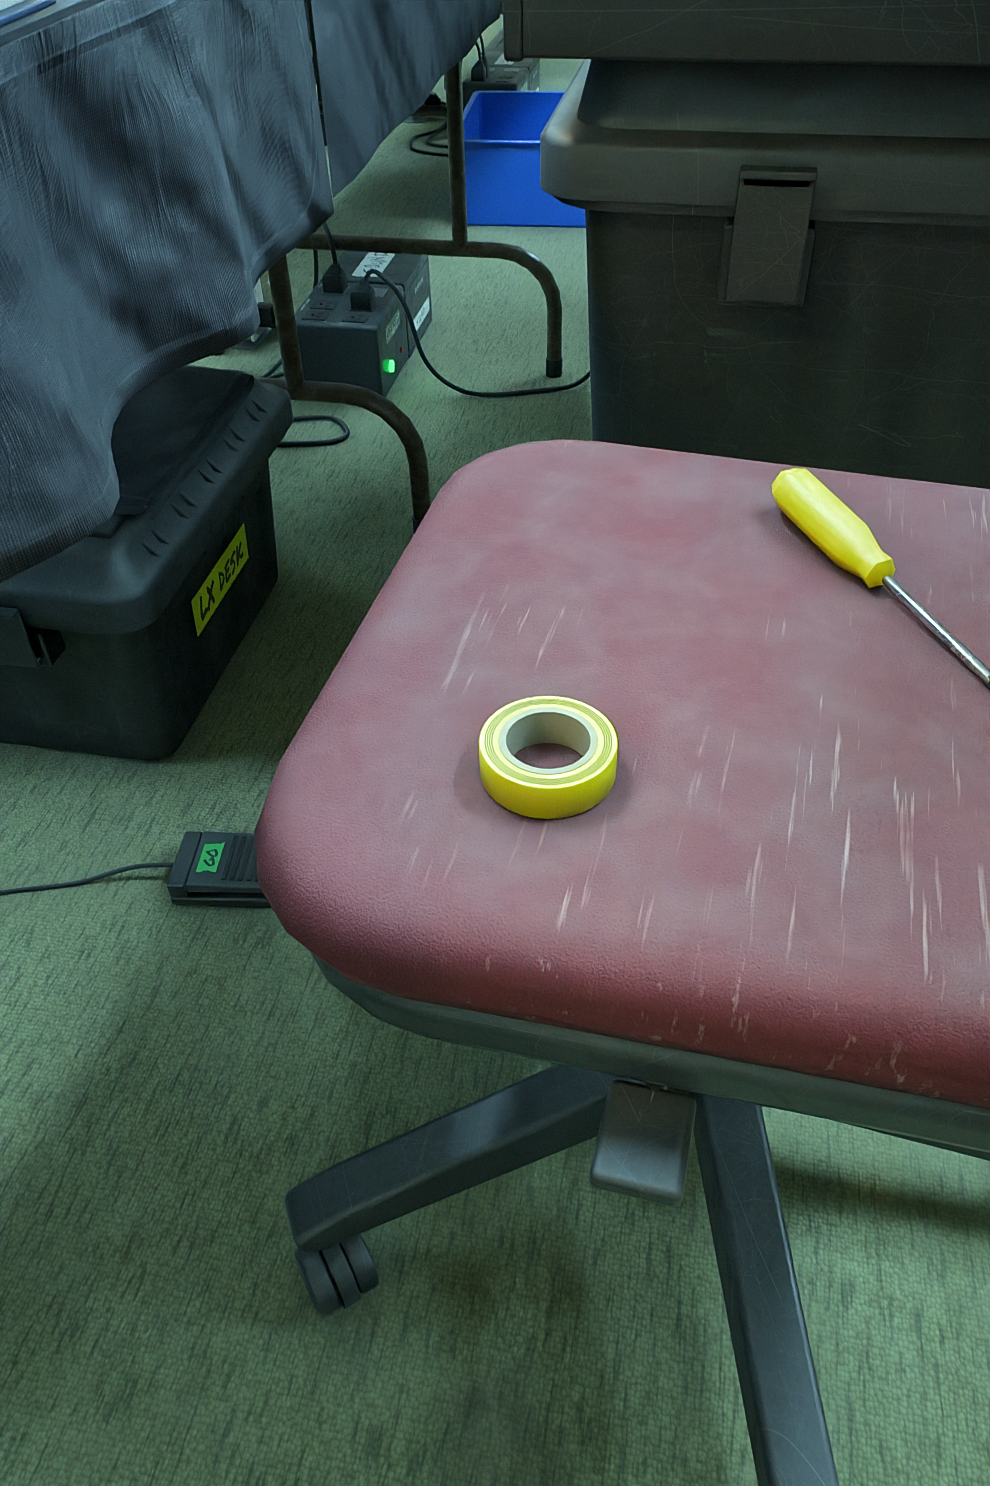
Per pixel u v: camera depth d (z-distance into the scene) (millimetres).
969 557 629
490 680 558
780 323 822
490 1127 765
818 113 716
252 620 1395
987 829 478
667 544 645
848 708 537
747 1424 672
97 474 493
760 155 717
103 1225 849
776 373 850
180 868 1067
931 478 887
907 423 852
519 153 2355
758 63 710
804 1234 833
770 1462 631
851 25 625
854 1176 865
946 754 513
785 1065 448
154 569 1053
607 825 484
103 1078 940
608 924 446
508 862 470
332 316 1786
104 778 1206
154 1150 892
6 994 1004
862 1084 458
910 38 624
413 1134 771
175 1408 757
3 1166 885
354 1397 759
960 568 621
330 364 1810
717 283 777
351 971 471
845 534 608
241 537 1309
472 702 546
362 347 1780
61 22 473
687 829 482
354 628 1395
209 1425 749
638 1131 488
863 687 548
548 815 485
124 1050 959
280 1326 793
